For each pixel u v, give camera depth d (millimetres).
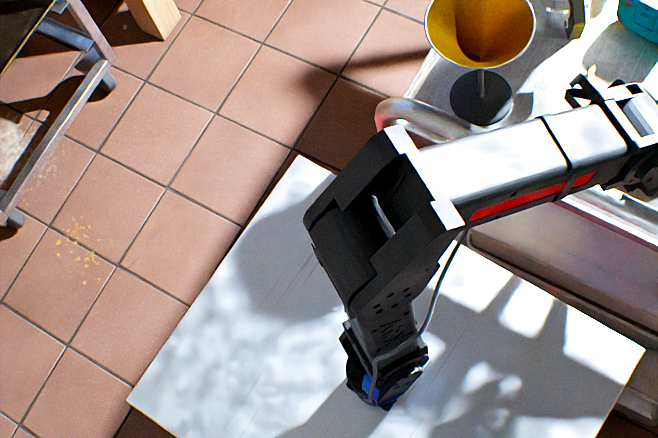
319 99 2122
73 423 1937
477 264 1054
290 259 1090
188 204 2077
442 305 1044
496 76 1127
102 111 2199
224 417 1035
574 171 676
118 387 1951
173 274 2023
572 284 1535
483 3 1006
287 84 2149
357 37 2165
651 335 1527
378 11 2185
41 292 2057
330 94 2123
